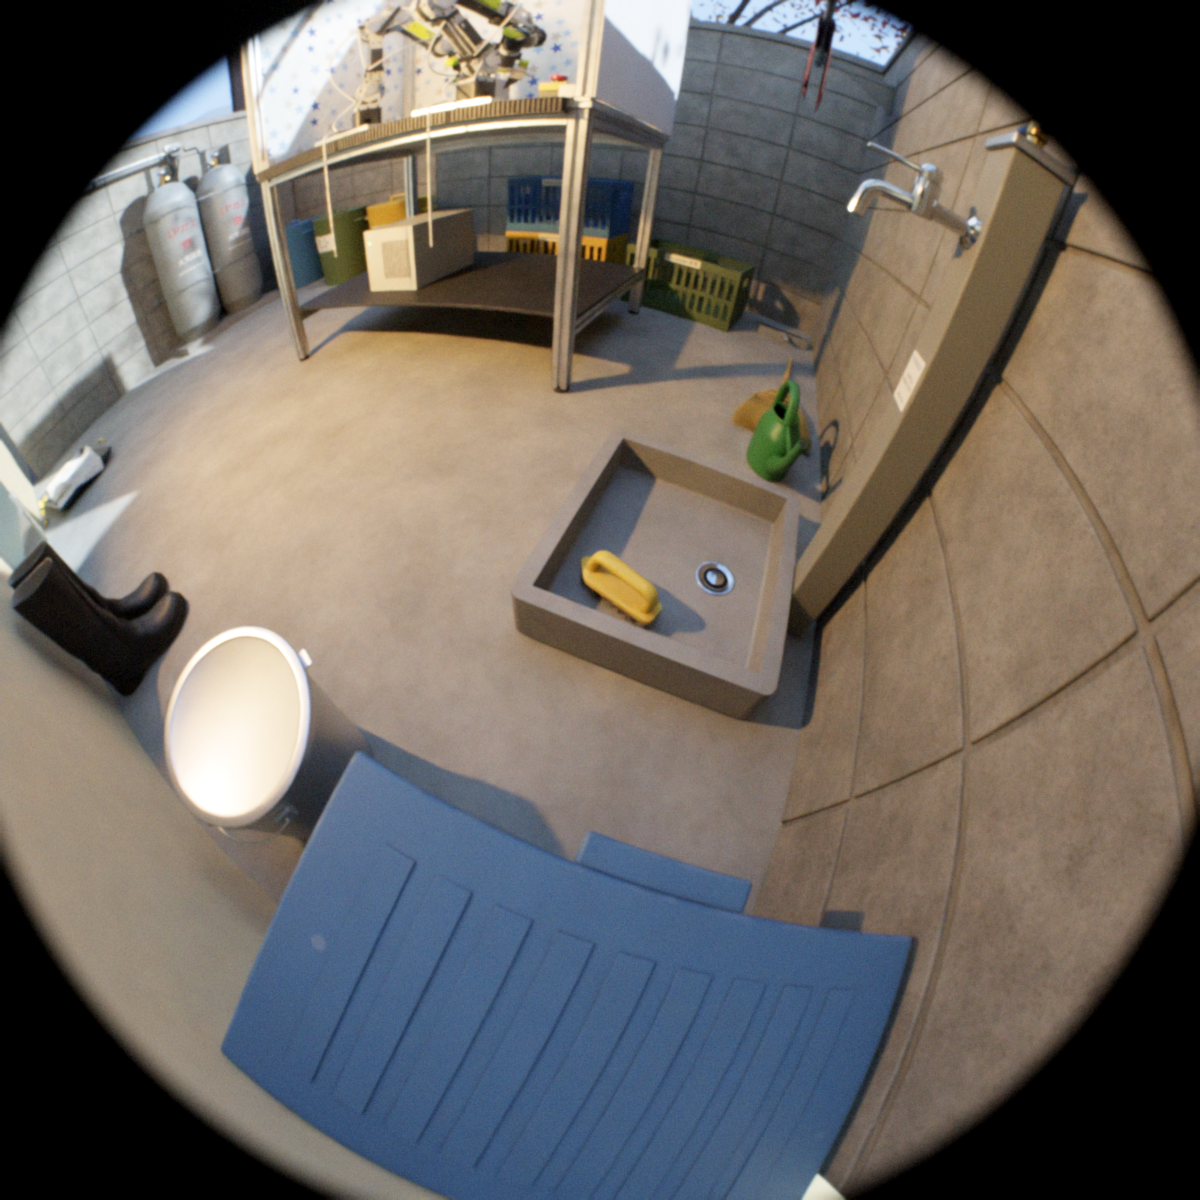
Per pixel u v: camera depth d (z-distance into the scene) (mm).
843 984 182
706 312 1749
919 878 246
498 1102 131
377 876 214
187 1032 94
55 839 124
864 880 321
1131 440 115
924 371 352
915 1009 152
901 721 395
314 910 192
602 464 849
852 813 412
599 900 225
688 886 236
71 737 270
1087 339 145
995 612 283
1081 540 176
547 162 1524
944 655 353
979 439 349
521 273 1284
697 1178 91
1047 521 222
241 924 303
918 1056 115
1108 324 114
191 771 320
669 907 223
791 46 614
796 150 1085
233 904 332
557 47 680
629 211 1602
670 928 215
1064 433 196
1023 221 150
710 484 910
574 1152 109
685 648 637
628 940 210
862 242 977
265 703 385
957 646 336
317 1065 120
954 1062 87
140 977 103
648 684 712
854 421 882
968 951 146
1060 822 130
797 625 768
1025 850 149
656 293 1647
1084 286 129
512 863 234
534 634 731
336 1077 119
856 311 998
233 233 1370
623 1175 96
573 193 701
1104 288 106
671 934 213
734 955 203
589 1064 155
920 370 361
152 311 1319
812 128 948
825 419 1183
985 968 122
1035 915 111
